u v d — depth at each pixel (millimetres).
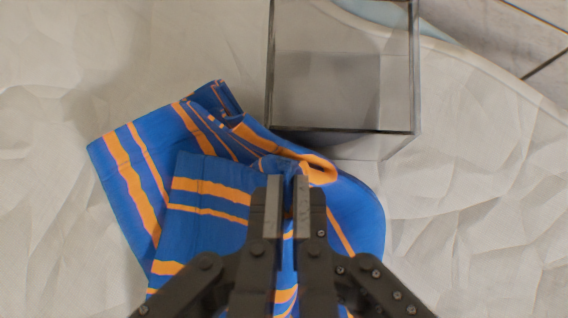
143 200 297
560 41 343
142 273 302
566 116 312
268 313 156
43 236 305
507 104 314
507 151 310
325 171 242
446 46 322
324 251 168
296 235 175
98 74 324
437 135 313
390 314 149
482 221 304
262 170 225
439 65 320
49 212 309
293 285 233
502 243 301
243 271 162
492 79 317
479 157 310
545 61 376
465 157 310
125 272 302
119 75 324
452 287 298
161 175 301
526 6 327
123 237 306
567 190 305
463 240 302
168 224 293
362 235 286
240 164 244
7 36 330
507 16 348
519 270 298
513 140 311
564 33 333
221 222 273
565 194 305
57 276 298
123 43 327
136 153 299
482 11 358
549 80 397
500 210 305
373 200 284
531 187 306
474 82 317
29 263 299
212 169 275
